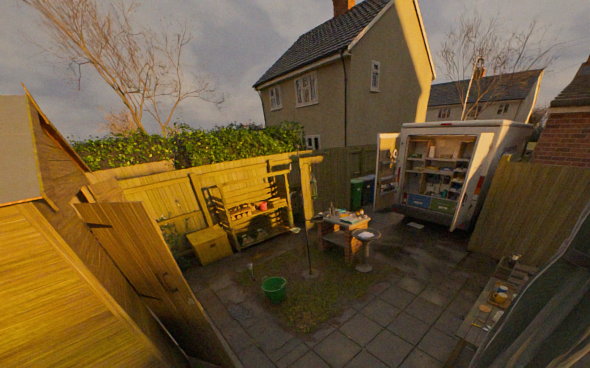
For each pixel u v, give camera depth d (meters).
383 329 2.749
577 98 3.087
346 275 3.766
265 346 2.626
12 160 0.873
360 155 6.889
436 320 2.810
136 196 3.519
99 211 1.305
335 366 2.356
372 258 4.205
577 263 0.401
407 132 4.293
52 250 0.905
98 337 1.181
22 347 0.958
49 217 0.923
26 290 0.894
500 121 3.185
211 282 3.847
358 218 3.722
